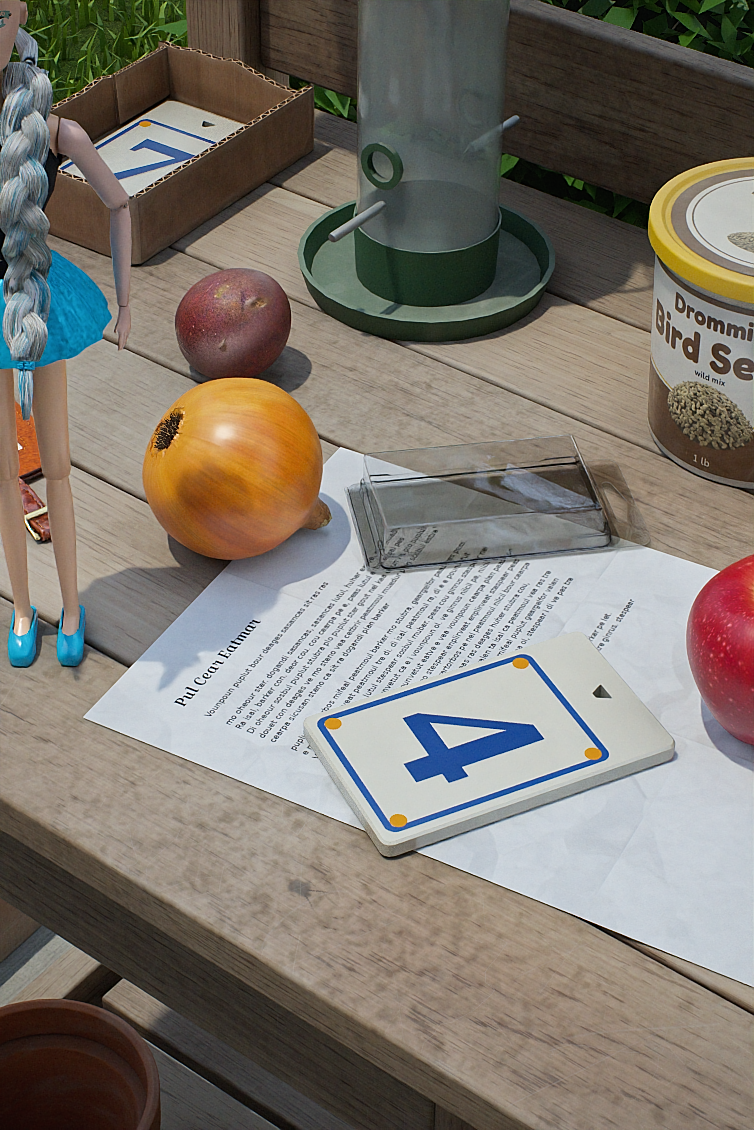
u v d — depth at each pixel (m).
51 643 0.855
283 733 0.813
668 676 0.841
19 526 0.820
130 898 0.764
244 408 0.857
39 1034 1.381
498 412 0.985
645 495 0.936
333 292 1.059
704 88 1.074
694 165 1.102
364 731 0.803
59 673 0.840
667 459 0.958
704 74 1.069
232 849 0.767
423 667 0.844
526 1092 0.684
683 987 0.719
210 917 0.741
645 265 1.090
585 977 0.722
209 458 0.849
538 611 0.872
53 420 0.784
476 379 1.007
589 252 1.100
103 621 0.866
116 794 0.788
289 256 1.094
